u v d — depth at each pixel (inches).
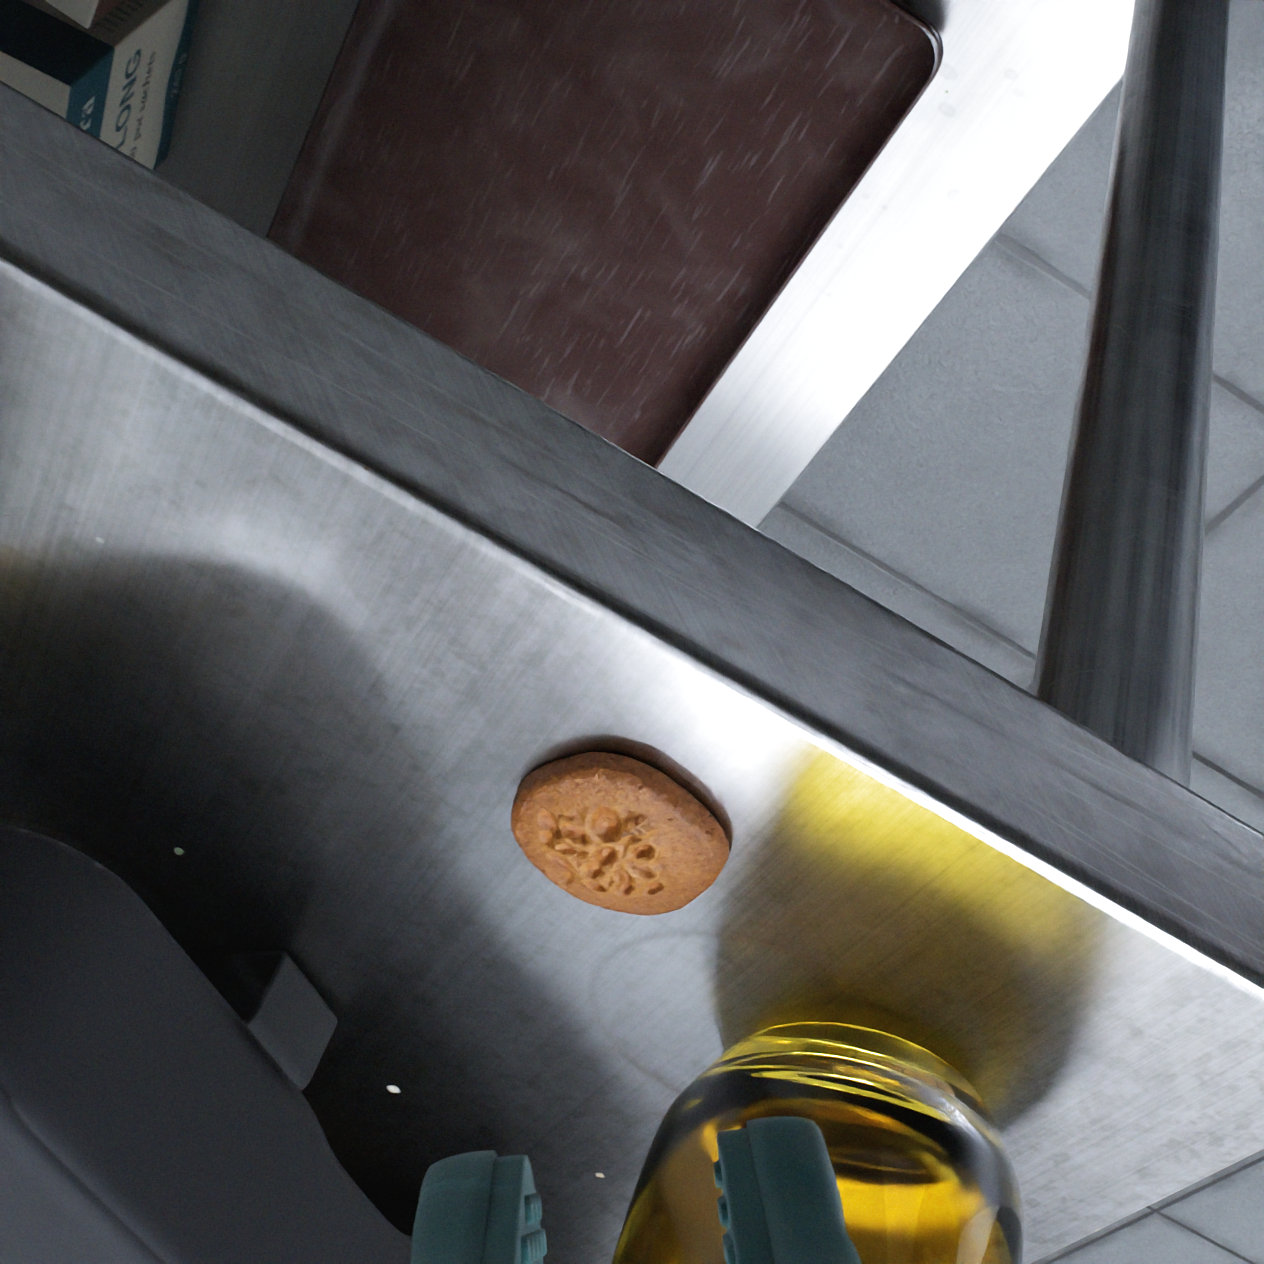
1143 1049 12.90
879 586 55.13
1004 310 47.02
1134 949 12.13
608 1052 15.00
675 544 11.86
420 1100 16.55
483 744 12.55
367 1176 18.03
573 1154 16.45
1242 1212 74.00
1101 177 43.60
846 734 11.58
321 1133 15.62
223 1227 14.18
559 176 36.68
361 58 35.77
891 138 33.22
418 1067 16.11
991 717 12.35
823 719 11.56
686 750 11.98
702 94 34.45
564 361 40.08
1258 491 48.74
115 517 11.95
